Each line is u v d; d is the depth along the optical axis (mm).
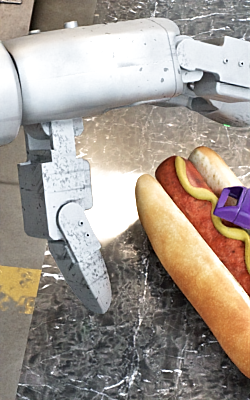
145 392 522
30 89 450
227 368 530
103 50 453
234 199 541
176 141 619
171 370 529
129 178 603
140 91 461
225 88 488
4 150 1638
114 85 456
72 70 451
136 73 459
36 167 474
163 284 560
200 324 545
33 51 451
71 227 478
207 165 557
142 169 607
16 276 1498
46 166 470
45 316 548
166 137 621
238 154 614
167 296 555
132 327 544
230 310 508
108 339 540
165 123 628
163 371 529
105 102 459
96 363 531
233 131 624
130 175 604
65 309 551
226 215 521
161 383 525
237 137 621
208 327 544
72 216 478
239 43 488
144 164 609
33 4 1743
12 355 1422
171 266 538
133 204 592
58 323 545
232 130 625
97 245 485
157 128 626
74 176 478
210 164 556
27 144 491
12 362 1416
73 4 1838
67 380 526
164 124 627
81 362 532
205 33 674
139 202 555
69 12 1825
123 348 537
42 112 455
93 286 487
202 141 619
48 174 471
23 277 1497
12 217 1561
